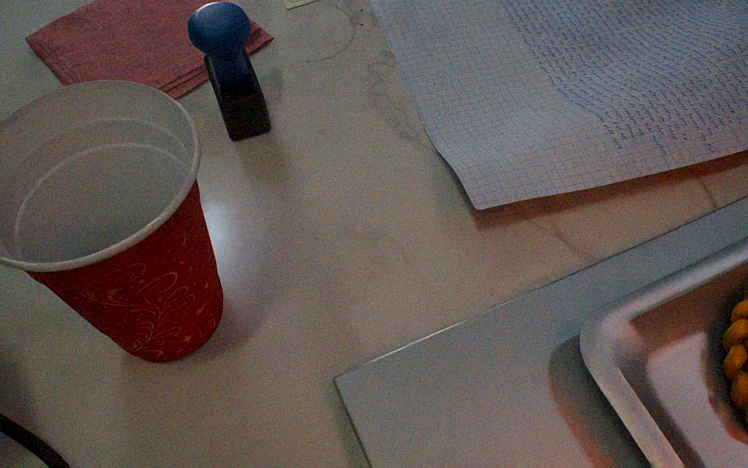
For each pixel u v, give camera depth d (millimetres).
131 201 271
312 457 259
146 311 233
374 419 255
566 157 316
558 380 263
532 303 283
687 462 230
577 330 275
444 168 342
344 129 360
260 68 389
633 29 402
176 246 217
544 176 309
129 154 250
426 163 345
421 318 293
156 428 266
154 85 376
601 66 381
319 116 366
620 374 244
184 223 216
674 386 256
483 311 294
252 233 321
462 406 258
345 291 301
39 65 395
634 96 341
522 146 326
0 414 252
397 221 323
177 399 273
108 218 272
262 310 296
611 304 261
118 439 264
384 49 397
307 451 260
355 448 261
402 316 293
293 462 258
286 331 290
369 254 313
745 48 352
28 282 307
